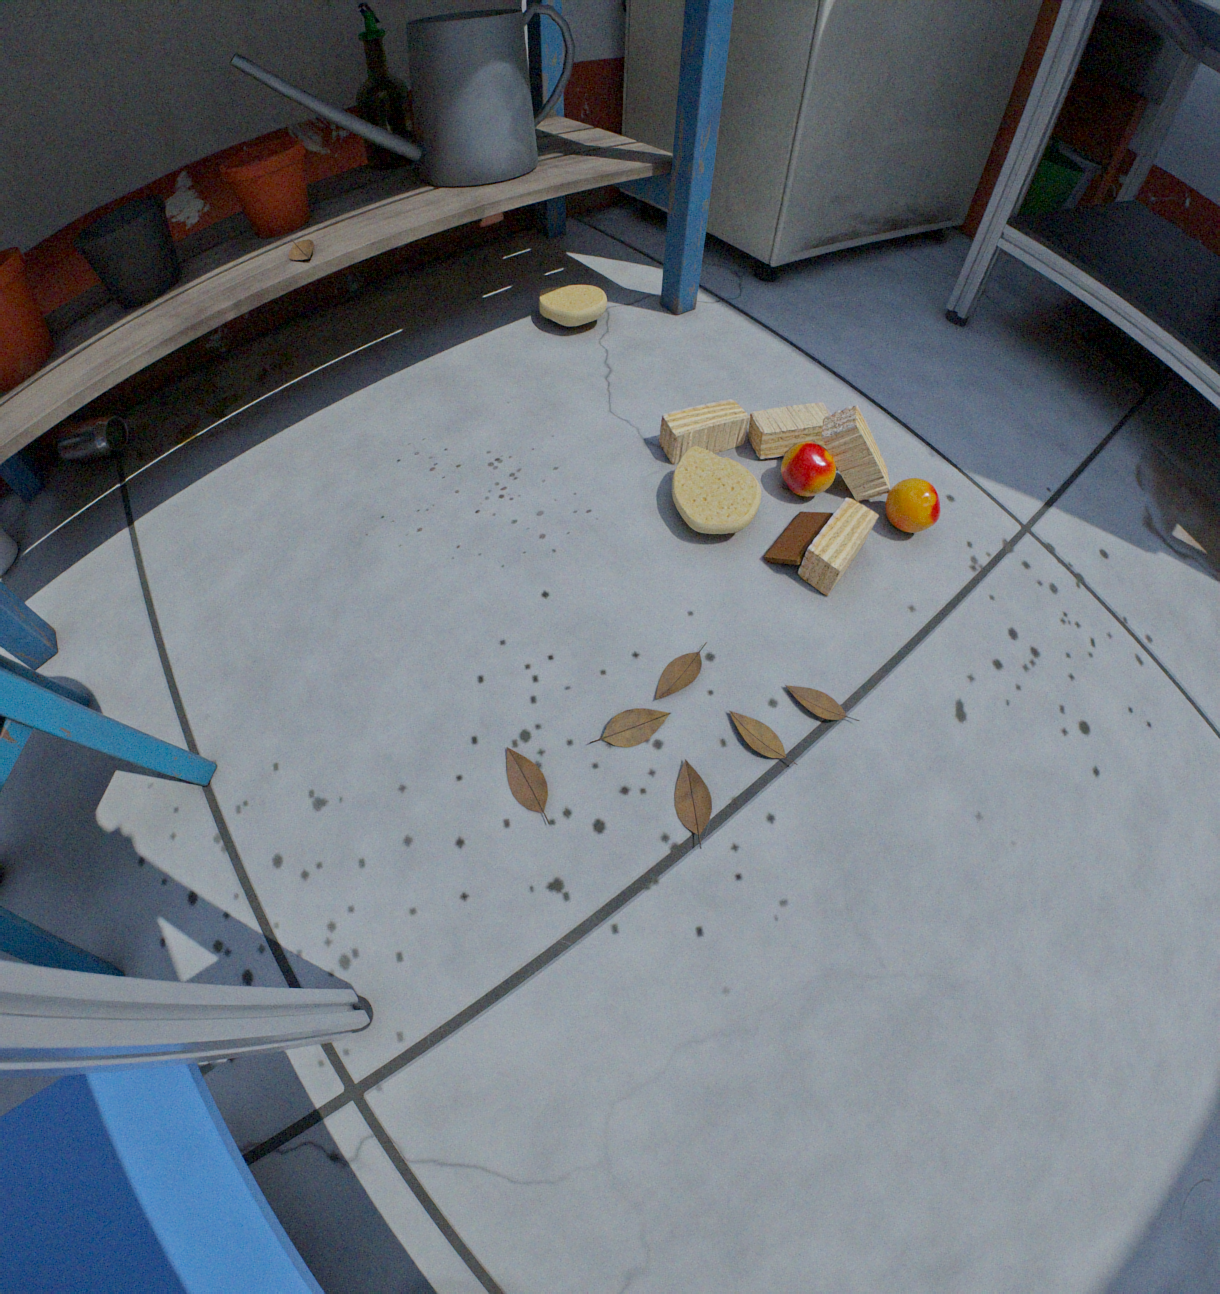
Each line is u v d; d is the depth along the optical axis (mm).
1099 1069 402
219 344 840
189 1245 177
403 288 933
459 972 452
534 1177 379
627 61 811
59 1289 148
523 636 600
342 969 447
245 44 508
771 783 537
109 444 746
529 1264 344
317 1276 323
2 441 417
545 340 845
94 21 357
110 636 588
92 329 508
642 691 575
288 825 501
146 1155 195
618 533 665
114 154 508
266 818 503
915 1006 442
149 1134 200
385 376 802
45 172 457
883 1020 438
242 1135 372
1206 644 631
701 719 563
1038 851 504
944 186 973
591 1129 398
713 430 695
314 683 569
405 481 698
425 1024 431
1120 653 616
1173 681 603
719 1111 406
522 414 759
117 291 496
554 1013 441
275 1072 401
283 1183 358
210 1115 211
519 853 501
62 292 591
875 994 448
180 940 444
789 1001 447
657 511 682
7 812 480
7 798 487
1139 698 587
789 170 748
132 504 688
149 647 583
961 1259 334
